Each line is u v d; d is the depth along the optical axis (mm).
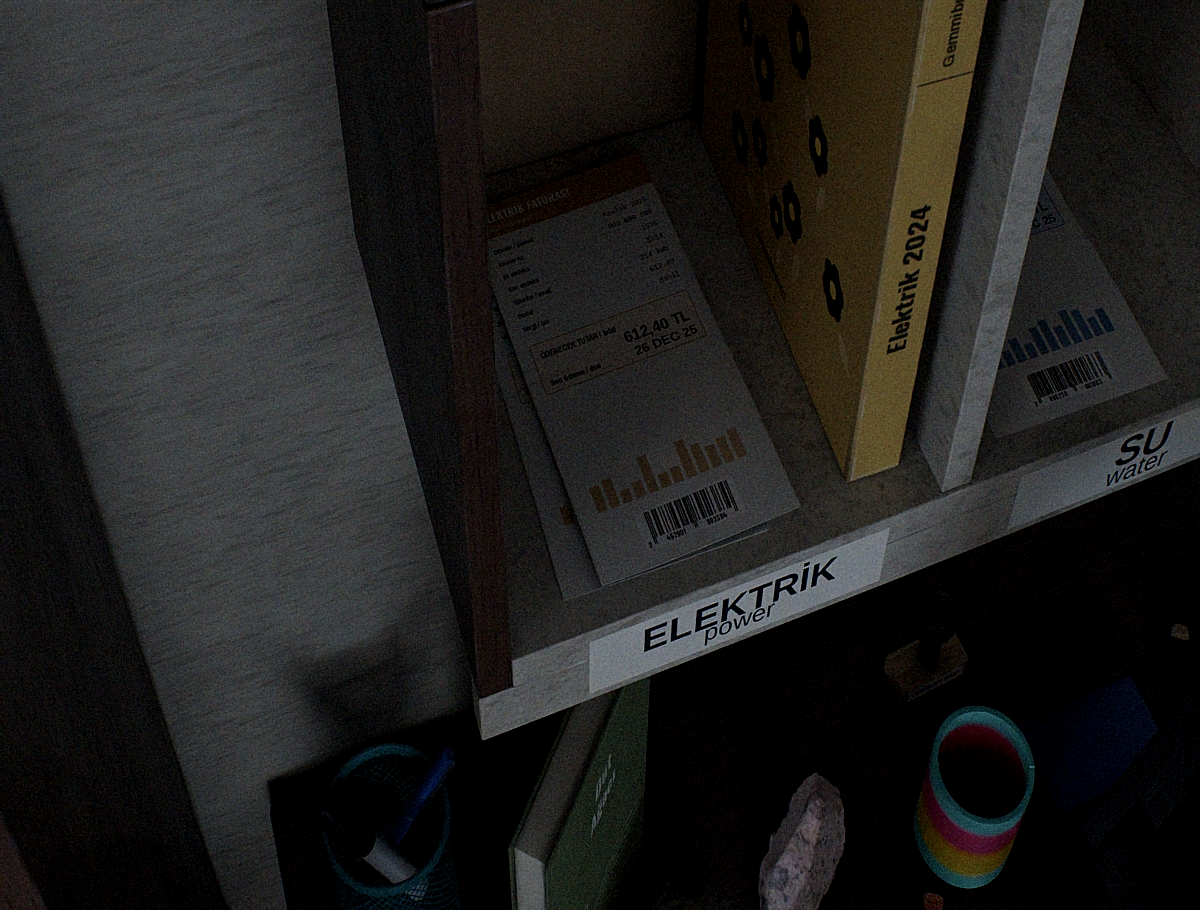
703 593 660
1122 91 835
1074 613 1123
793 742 1067
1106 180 797
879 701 1086
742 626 687
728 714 1079
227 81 705
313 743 1047
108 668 727
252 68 705
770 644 1110
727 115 757
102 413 798
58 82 672
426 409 622
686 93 807
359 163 693
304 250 783
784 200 699
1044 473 705
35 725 506
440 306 518
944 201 593
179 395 810
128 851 666
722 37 743
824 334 680
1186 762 574
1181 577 1130
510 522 675
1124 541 1162
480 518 573
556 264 752
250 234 763
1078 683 1091
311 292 801
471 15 435
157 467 836
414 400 660
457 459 555
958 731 1008
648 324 733
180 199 735
